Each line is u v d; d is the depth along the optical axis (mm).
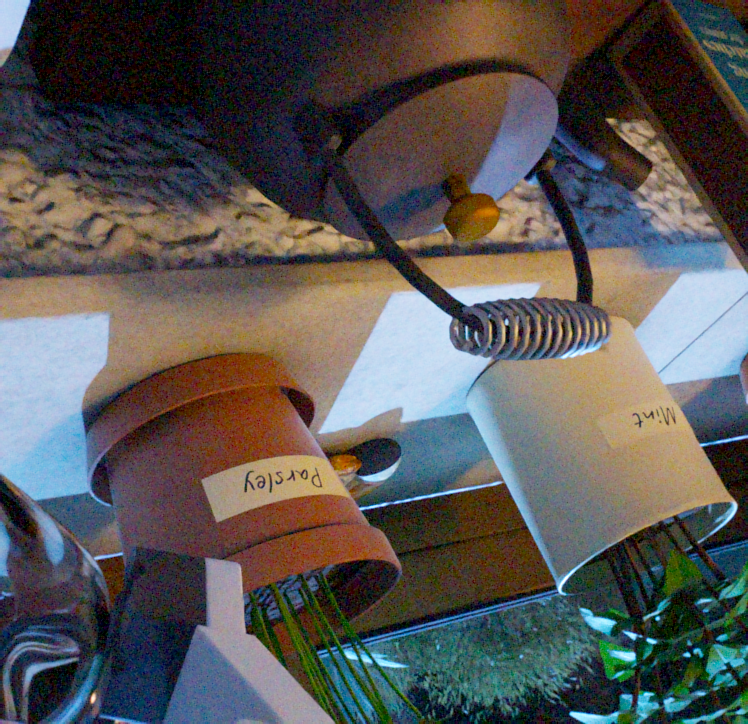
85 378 558
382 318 621
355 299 594
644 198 789
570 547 684
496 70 483
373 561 611
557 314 479
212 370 577
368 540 556
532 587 878
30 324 505
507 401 715
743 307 805
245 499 546
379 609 811
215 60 502
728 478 1028
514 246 704
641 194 790
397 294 606
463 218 500
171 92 613
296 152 503
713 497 677
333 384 663
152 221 593
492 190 538
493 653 5134
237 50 492
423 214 531
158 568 171
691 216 802
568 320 483
